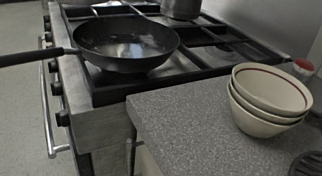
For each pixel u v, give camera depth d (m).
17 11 3.520
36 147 1.321
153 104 0.413
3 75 1.908
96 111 0.432
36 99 1.702
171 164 0.306
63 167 1.239
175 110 0.406
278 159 0.331
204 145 0.343
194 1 0.822
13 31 2.778
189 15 0.852
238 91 0.342
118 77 0.525
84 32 0.563
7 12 3.446
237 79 0.390
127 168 0.482
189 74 0.502
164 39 0.608
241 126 0.369
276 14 0.721
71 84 0.484
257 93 0.417
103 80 0.513
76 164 0.497
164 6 0.865
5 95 1.682
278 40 0.737
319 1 0.572
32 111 1.583
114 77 0.524
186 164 0.309
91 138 0.468
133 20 0.644
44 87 0.719
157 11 1.026
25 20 3.167
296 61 0.550
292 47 0.692
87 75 0.448
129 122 0.496
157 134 0.351
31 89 1.798
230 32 0.866
